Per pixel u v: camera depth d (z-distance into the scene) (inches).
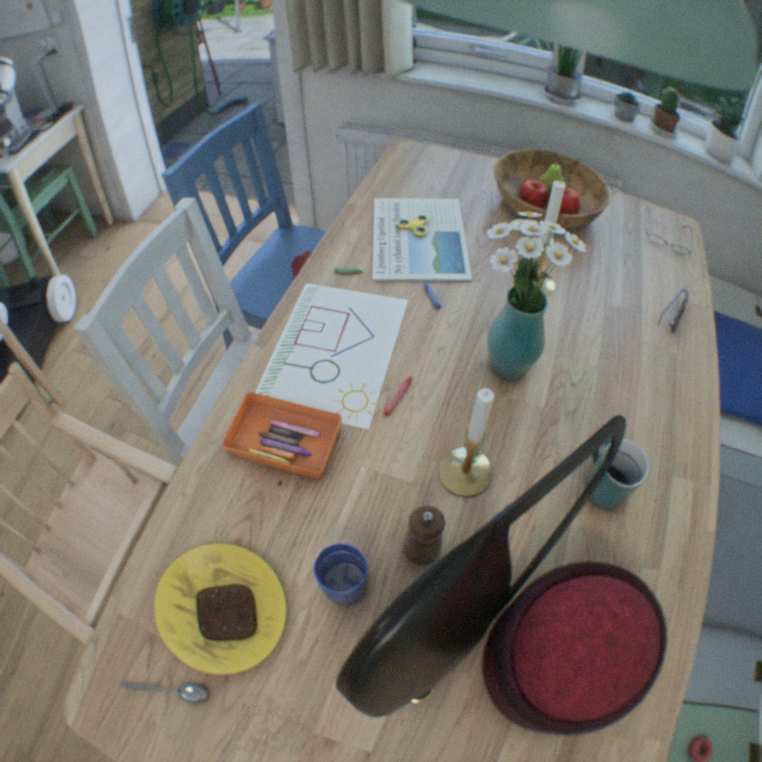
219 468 33.31
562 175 49.87
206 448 34.15
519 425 34.87
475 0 10.86
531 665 20.85
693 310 41.05
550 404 35.77
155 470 33.99
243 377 37.46
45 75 64.41
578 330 39.63
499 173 47.89
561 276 43.11
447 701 24.81
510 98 54.12
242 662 25.57
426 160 53.59
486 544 20.56
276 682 25.50
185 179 46.75
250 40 164.07
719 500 40.80
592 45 10.21
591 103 53.92
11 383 31.72
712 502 30.76
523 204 43.78
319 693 25.19
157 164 95.55
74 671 48.21
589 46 10.25
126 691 24.31
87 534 37.77
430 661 20.71
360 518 31.34
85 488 40.20
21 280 88.79
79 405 71.09
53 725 43.26
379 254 44.28
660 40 9.61
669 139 50.14
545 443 34.03
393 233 45.89
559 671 19.92
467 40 56.03
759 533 37.91
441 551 30.04
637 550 29.35
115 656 25.61
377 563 29.69
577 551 29.64
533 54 54.24
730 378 48.47
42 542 36.97
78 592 34.74
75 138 82.11
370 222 47.29
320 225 82.33
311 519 31.32
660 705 23.06
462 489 32.10
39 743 41.68
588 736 22.64
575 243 28.88
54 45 62.92
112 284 35.85
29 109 77.81
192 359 47.18
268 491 32.39
